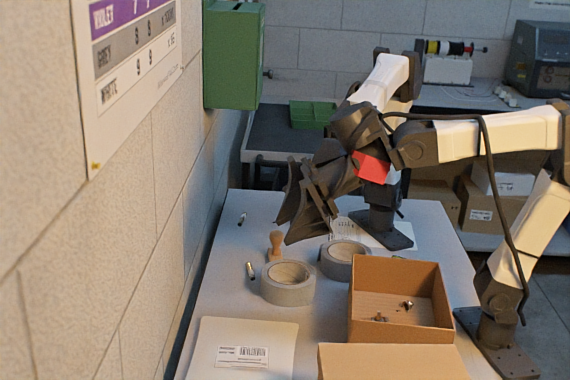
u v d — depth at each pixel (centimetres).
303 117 213.1
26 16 40.3
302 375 95.9
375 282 117.6
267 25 285.0
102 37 55.6
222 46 116.2
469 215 277.3
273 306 113.0
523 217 94.2
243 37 115.3
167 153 89.7
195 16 106.9
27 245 42.6
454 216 276.2
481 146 88.2
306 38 287.3
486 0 277.8
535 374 97.5
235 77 118.8
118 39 60.6
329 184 91.0
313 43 288.2
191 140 110.7
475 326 108.8
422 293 117.5
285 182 233.1
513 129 86.6
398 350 85.9
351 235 141.1
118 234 65.9
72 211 51.2
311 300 113.6
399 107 125.9
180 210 103.6
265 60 292.3
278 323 106.5
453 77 268.9
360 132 88.0
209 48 116.4
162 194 87.9
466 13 280.6
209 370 93.0
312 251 133.2
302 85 297.4
